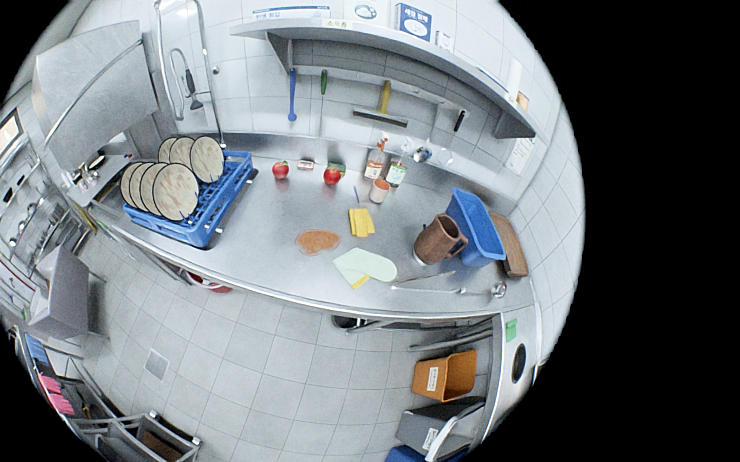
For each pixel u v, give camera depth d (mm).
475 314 317
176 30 465
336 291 476
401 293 448
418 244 492
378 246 569
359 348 964
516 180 433
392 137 687
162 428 365
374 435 447
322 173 853
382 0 193
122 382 605
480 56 199
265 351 994
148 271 1371
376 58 459
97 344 756
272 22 282
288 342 1037
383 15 235
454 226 410
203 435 481
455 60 190
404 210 679
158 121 854
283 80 641
